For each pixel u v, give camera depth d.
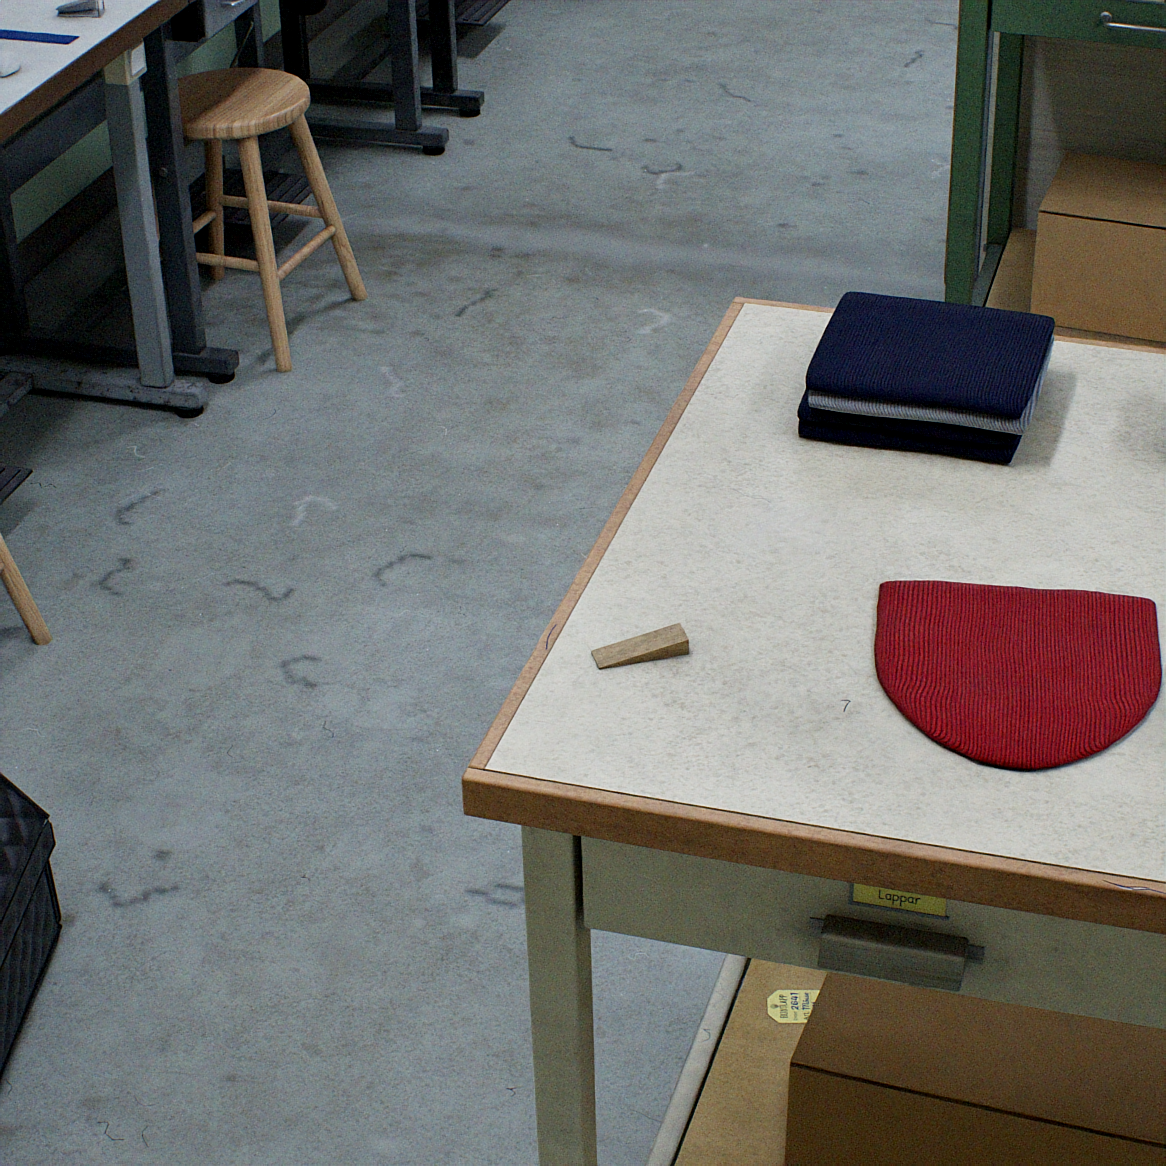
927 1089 1.988
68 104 4.126
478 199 4.644
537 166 4.785
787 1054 2.346
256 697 3.192
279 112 3.871
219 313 4.227
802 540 1.857
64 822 2.961
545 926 1.706
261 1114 2.515
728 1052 2.350
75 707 3.179
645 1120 2.499
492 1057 2.587
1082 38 3.306
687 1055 2.383
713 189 4.662
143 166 3.660
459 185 4.708
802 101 5.078
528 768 1.610
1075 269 3.670
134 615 3.374
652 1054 2.586
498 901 2.817
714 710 1.663
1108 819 1.545
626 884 1.659
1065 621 1.729
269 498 3.652
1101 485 1.921
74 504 3.651
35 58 3.247
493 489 3.660
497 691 3.193
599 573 1.821
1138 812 1.551
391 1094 2.539
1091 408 2.036
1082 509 1.889
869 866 1.537
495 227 4.522
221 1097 2.537
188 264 3.880
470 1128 2.493
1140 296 3.654
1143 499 1.901
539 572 3.450
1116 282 3.656
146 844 2.921
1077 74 3.942
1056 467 1.948
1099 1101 1.967
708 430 2.014
